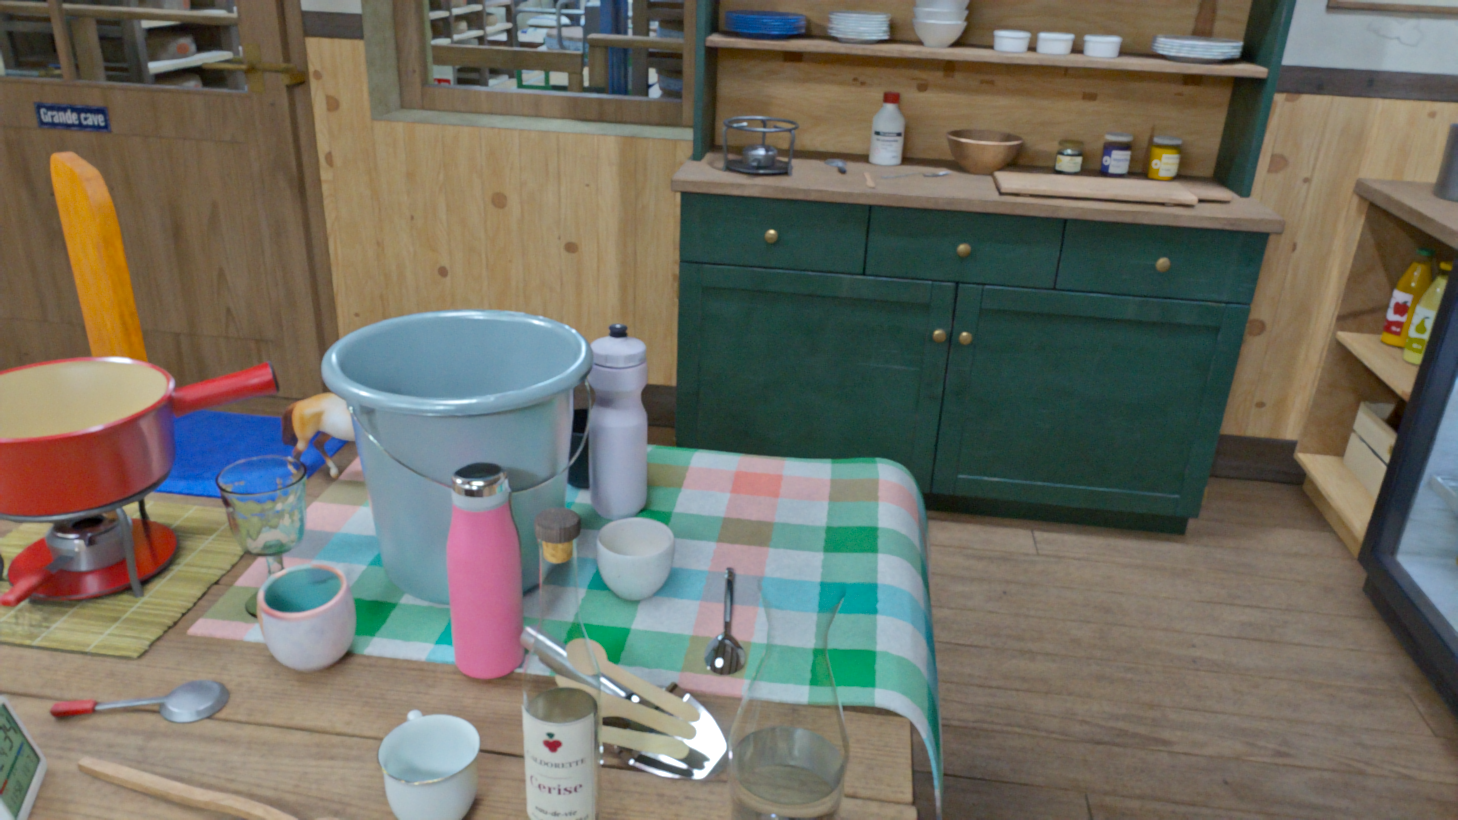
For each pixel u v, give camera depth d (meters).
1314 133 2.877
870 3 2.870
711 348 2.848
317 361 3.463
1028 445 2.847
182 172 3.255
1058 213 2.572
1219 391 2.717
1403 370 2.773
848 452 2.920
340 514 1.396
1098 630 2.543
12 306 3.517
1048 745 2.173
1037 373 2.764
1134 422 2.785
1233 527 3.020
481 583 1.054
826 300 2.756
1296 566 2.843
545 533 0.783
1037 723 2.232
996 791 2.050
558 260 3.286
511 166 3.186
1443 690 2.303
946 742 2.169
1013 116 2.940
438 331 1.305
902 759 1.032
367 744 1.020
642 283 3.282
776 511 1.450
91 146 3.258
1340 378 3.088
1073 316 2.693
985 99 2.931
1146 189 2.628
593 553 1.336
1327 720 2.280
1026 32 2.734
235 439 1.577
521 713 1.069
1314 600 2.698
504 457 1.136
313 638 1.072
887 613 1.233
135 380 1.274
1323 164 2.906
